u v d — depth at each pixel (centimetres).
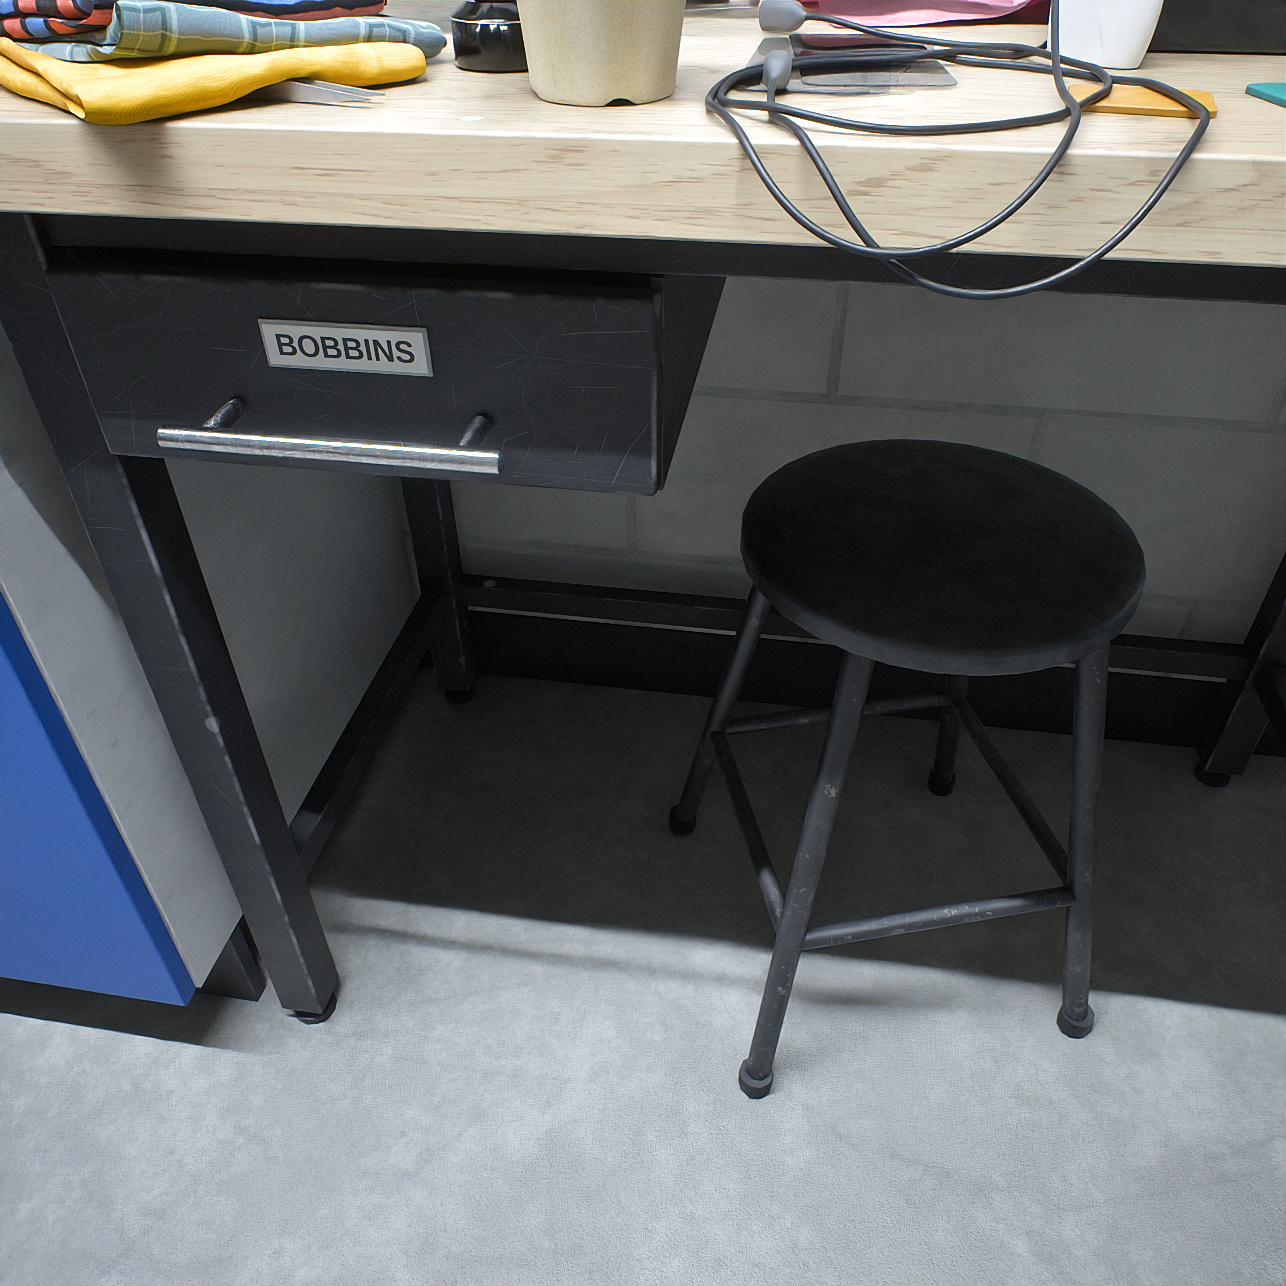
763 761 118.6
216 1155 83.8
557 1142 84.4
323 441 47.4
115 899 74.5
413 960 98.2
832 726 69.8
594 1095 87.5
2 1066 90.0
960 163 36.7
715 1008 93.9
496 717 124.9
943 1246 77.9
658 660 125.0
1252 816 111.3
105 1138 85.0
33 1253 78.1
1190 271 42.1
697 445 106.4
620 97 41.7
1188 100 39.3
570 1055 90.4
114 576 62.0
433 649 121.5
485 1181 82.0
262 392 51.1
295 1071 89.5
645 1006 94.1
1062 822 110.9
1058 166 36.3
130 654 71.2
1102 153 35.8
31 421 59.9
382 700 100.5
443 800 114.3
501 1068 89.5
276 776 94.1
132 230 48.8
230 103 43.3
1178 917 101.2
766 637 120.5
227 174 41.5
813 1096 87.3
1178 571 106.2
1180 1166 82.4
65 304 49.8
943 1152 83.5
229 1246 78.4
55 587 63.3
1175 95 40.4
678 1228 79.1
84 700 67.0
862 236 36.5
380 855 108.3
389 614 117.3
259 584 87.8
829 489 76.6
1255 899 102.8
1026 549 70.0
